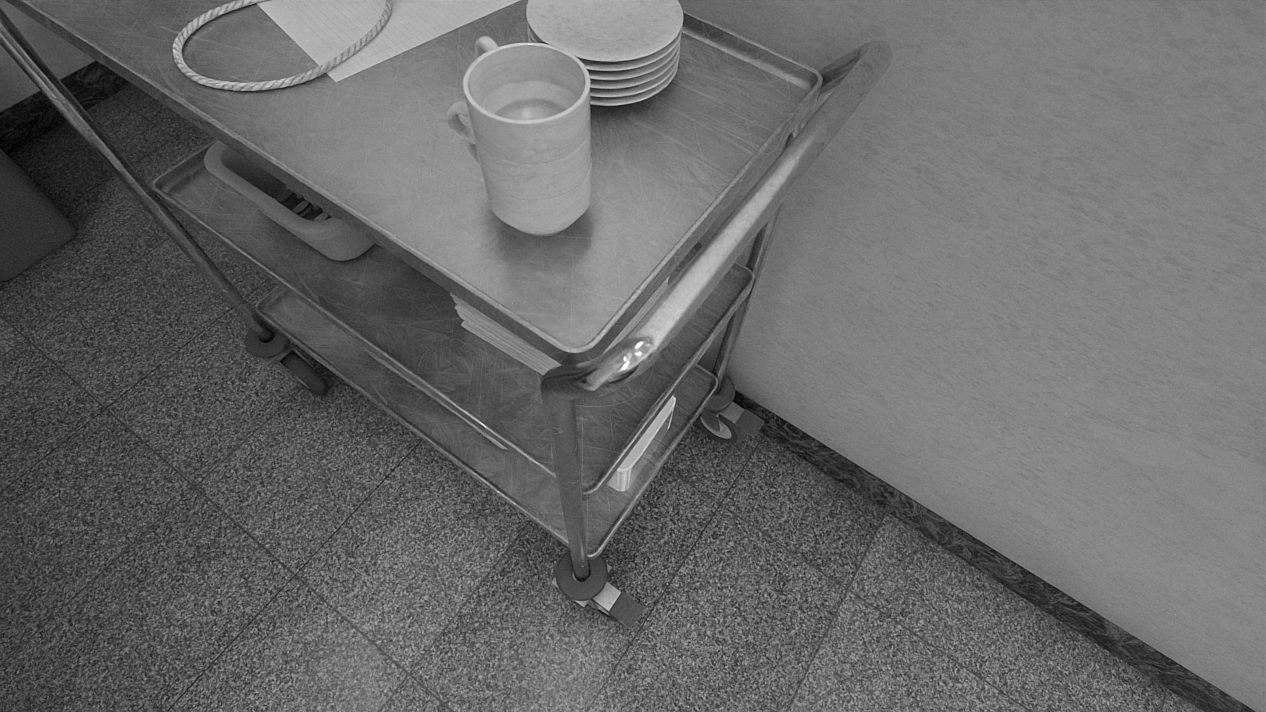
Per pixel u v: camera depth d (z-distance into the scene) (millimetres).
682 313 405
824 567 1267
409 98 594
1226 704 1115
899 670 1180
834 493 1345
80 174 1657
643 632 1187
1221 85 511
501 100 461
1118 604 1099
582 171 464
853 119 729
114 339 1423
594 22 582
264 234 906
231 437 1326
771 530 1298
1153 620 1074
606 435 784
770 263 993
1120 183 610
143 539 1214
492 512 1282
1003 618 1237
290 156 548
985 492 1092
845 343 1026
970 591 1260
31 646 1112
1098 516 968
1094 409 826
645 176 561
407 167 550
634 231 529
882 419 1115
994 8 566
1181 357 702
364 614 1173
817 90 611
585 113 426
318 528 1245
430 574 1215
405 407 1134
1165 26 505
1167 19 501
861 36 654
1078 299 726
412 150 560
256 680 1109
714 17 738
